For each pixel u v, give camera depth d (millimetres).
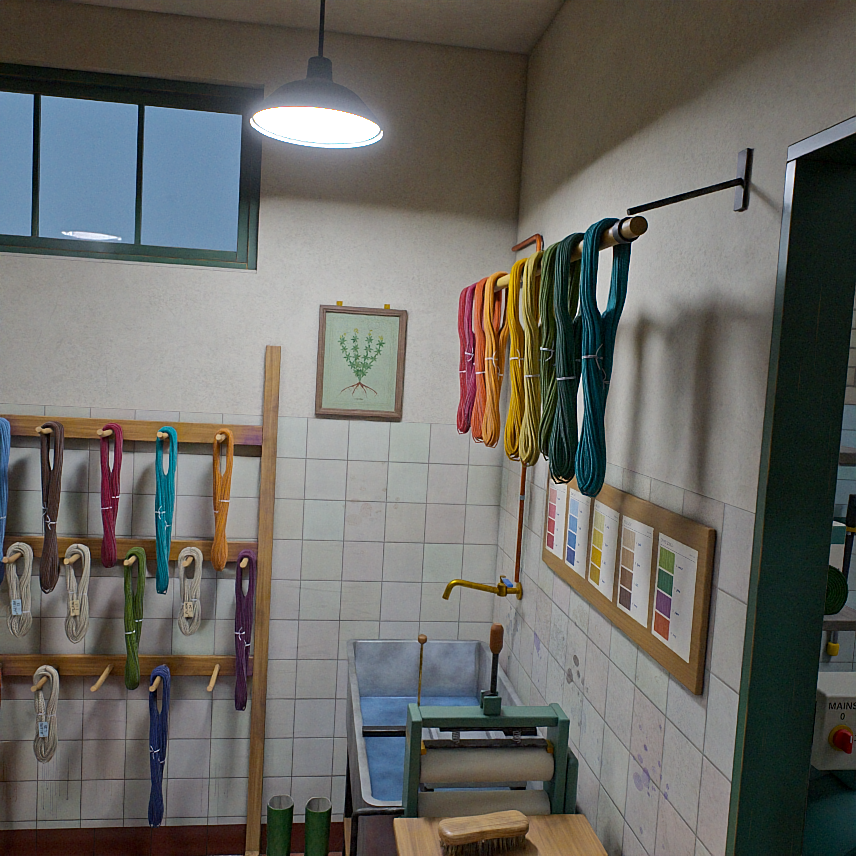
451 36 2710
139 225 2771
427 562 2930
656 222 1675
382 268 2819
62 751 2808
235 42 2689
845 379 1228
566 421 1551
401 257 2825
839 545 2917
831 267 1209
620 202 1884
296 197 2759
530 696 2439
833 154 1157
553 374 1657
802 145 1173
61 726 2800
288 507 2844
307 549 2866
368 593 2910
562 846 1587
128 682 2670
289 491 2840
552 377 1658
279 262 2769
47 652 2773
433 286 2849
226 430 2649
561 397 1564
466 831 1529
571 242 1514
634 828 1646
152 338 2733
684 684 1426
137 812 2862
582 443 1428
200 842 2902
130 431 2708
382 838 1825
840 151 1140
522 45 2751
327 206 2775
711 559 1370
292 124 2025
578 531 2024
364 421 2855
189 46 2670
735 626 1295
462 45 2780
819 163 1193
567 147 2319
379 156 2785
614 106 1953
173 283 2727
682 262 1546
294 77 2724
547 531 2288
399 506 2899
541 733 2311
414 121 2791
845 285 1215
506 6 2465
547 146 2530
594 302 1390
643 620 1610
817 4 1152
